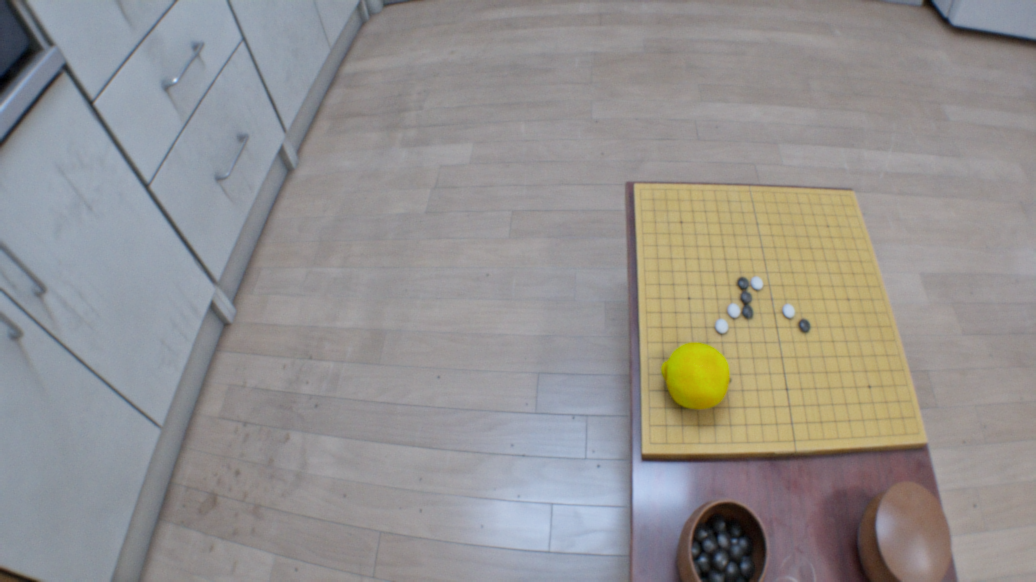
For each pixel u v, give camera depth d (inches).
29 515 23.12
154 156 34.54
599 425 37.40
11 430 22.40
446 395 39.97
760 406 25.90
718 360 24.77
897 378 25.44
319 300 46.35
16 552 21.96
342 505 35.84
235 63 44.01
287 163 56.48
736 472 24.92
